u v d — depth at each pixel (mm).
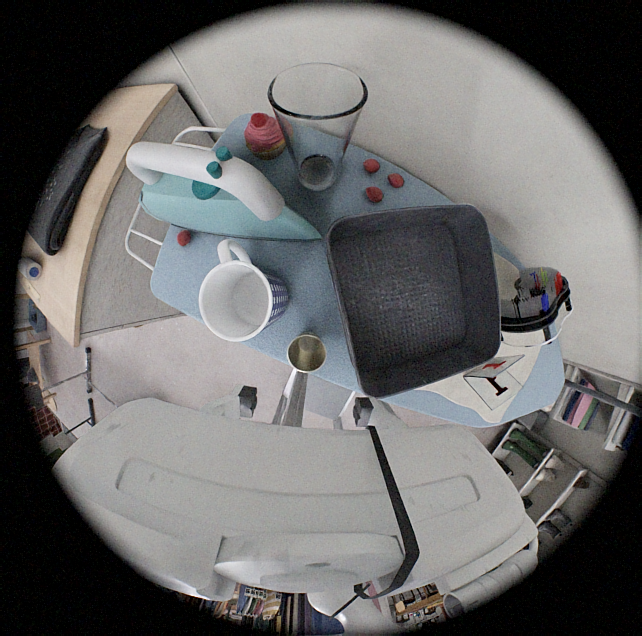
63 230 191
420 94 164
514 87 86
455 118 176
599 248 176
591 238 178
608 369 452
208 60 146
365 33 96
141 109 181
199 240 252
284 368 1195
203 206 183
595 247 183
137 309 463
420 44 92
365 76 164
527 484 877
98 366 1060
